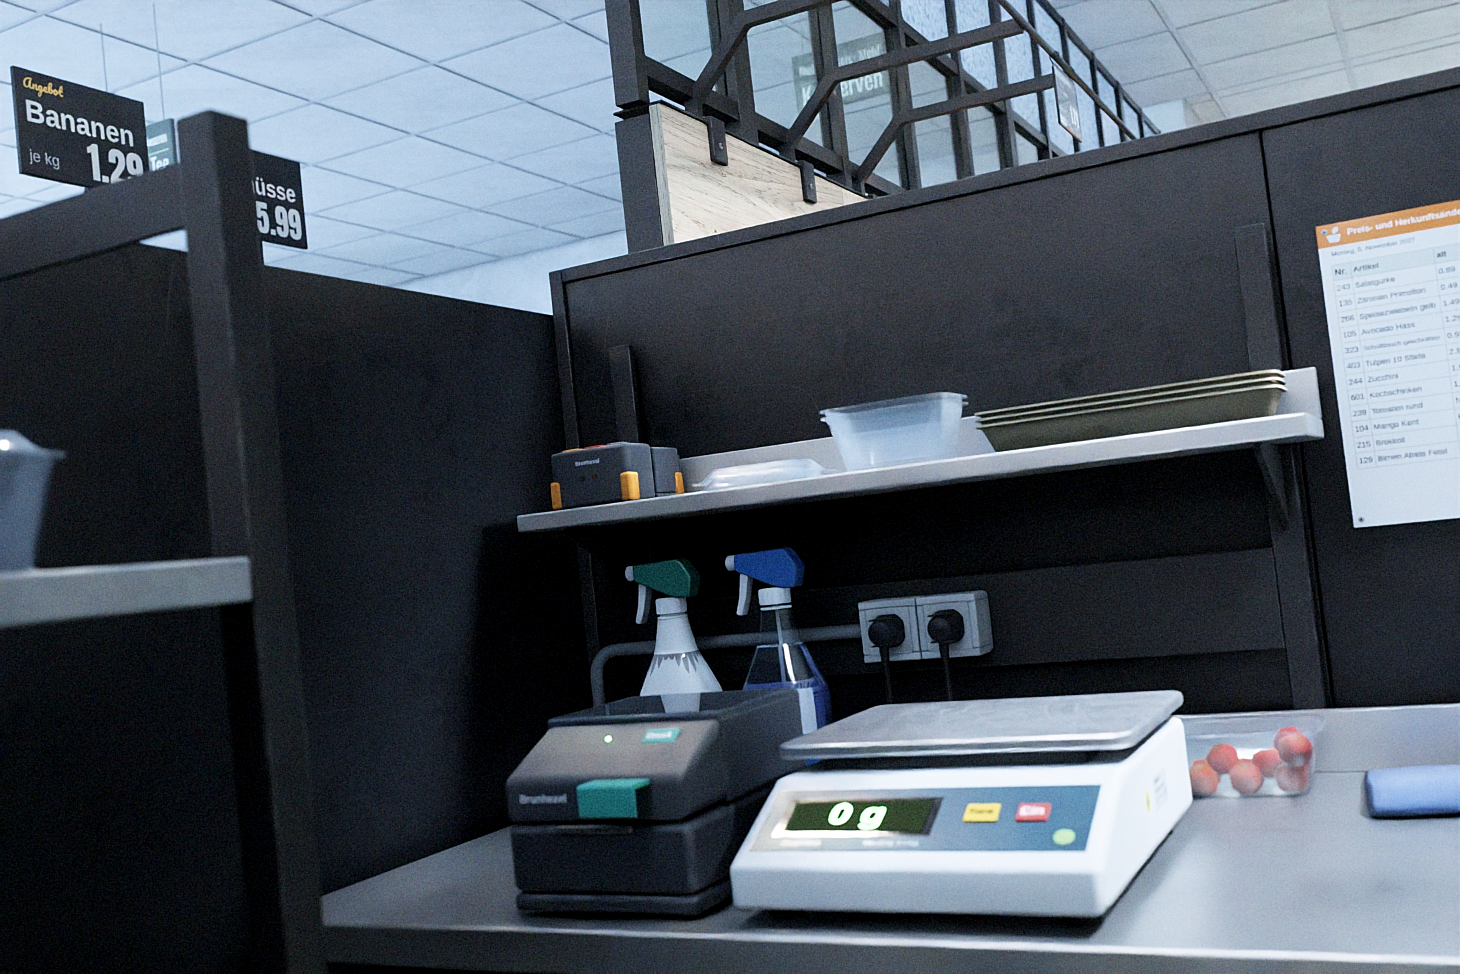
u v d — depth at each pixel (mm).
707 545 1701
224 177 809
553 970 1076
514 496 1677
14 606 663
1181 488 1447
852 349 1612
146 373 1221
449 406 1587
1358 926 872
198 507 1255
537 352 1755
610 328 1761
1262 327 1385
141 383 1216
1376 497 1355
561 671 1720
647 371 1737
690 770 1064
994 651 1512
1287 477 1376
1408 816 1141
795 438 1646
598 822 1094
